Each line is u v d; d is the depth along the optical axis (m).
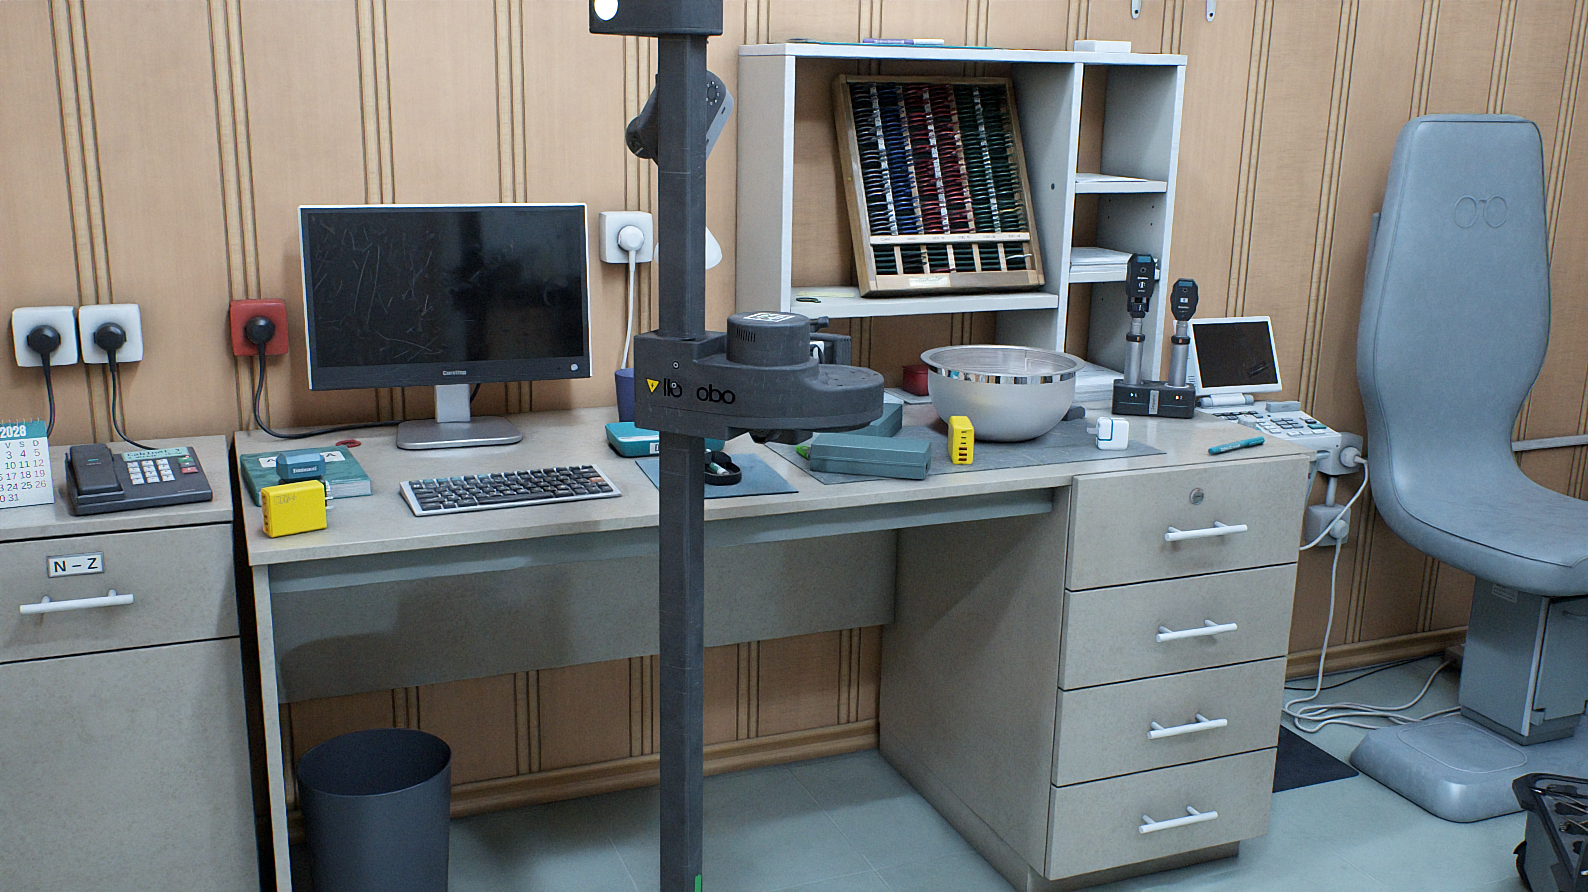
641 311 2.552
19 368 2.206
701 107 1.419
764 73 2.387
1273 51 2.914
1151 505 2.218
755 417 1.428
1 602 1.847
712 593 2.635
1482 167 2.921
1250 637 2.358
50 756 1.914
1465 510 2.871
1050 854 2.315
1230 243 2.988
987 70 2.689
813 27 2.544
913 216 2.543
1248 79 2.911
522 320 2.319
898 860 2.518
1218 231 2.969
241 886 2.054
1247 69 2.901
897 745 2.829
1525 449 3.431
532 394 2.514
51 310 2.165
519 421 2.435
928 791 2.715
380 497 1.986
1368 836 2.629
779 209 2.370
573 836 2.576
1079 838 2.324
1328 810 2.721
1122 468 2.210
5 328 2.186
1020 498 2.203
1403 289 2.899
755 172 2.460
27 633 1.867
